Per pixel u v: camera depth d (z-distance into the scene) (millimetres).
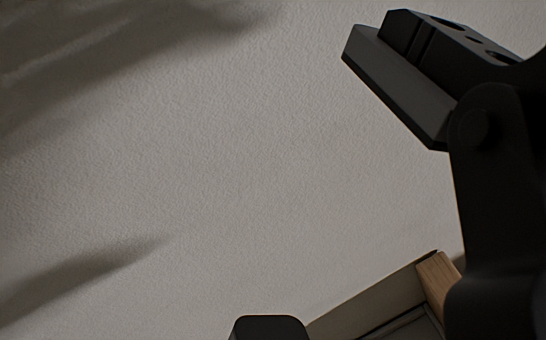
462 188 63
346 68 149
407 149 195
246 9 121
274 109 150
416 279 310
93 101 124
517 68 63
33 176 134
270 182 177
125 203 156
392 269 282
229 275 216
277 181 178
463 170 63
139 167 147
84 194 146
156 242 178
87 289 183
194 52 125
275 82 142
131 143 139
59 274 170
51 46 109
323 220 211
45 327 191
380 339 354
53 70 114
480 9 152
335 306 291
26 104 117
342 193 201
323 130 167
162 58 122
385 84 83
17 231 147
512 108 57
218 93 137
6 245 150
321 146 173
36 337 194
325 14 131
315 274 248
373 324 344
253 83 140
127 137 137
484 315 52
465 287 57
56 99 120
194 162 154
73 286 178
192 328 240
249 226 193
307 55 140
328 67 146
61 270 169
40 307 180
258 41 130
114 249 171
